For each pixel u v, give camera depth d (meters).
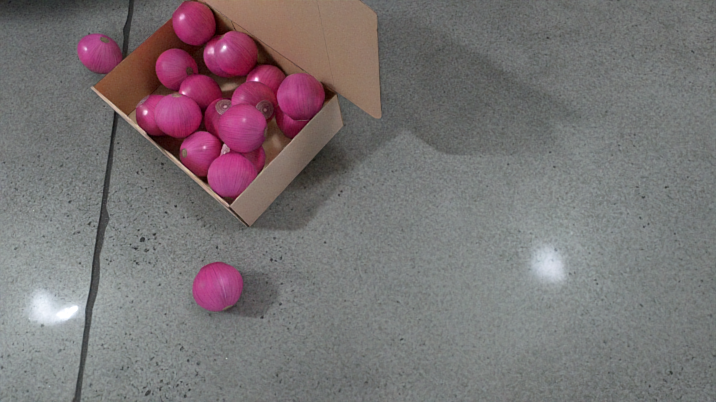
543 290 0.679
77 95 0.875
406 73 0.833
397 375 0.654
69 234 0.772
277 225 0.749
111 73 0.768
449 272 0.700
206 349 0.687
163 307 0.715
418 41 0.856
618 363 0.637
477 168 0.756
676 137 0.748
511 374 0.643
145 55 0.800
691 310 0.654
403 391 0.646
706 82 0.779
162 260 0.743
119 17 0.937
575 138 0.762
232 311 0.705
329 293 0.703
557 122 0.775
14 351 0.709
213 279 0.646
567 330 0.657
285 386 0.660
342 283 0.707
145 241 0.757
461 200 0.739
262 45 0.773
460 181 0.751
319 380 0.660
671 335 0.644
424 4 0.886
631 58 0.808
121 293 0.729
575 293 0.674
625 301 0.665
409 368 0.656
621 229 0.702
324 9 0.543
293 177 0.770
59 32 0.935
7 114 0.872
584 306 0.667
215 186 0.663
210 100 0.782
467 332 0.667
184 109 0.719
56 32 0.936
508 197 0.735
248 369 0.673
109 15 0.941
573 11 0.853
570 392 0.629
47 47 0.923
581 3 0.858
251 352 0.681
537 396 0.630
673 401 0.616
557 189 0.733
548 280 0.684
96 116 0.854
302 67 0.727
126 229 0.767
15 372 0.698
